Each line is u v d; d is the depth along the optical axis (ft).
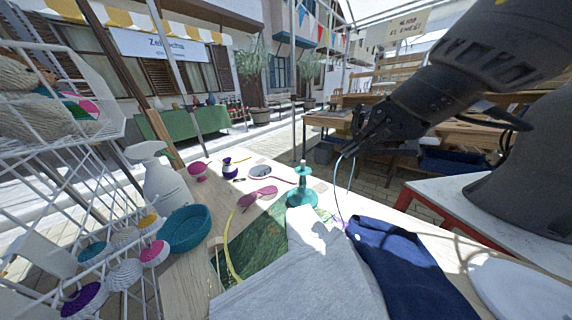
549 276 0.746
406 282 0.722
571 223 1.109
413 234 0.949
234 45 13.751
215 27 12.124
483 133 2.731
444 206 1.530
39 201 4.693
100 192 5.299
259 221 1.186
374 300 0.646
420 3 6.126
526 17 0.329
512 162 1.331
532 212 1.212
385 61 5.083
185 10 9.843
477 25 0.392
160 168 1.128
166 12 9.669
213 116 9.139
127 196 1.767
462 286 0.736
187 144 9.186
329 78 13.087
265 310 0.683
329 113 5.375
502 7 0.356
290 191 1.467
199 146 8.610
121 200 4.957
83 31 7.861
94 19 1.668
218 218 1.259
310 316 0.616
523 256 1.071
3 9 2.011
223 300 0.722
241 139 9.676
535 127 1.155
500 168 1.432
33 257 0.512
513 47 0.352
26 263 3.171
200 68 12.328
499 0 0.362
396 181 4.803
